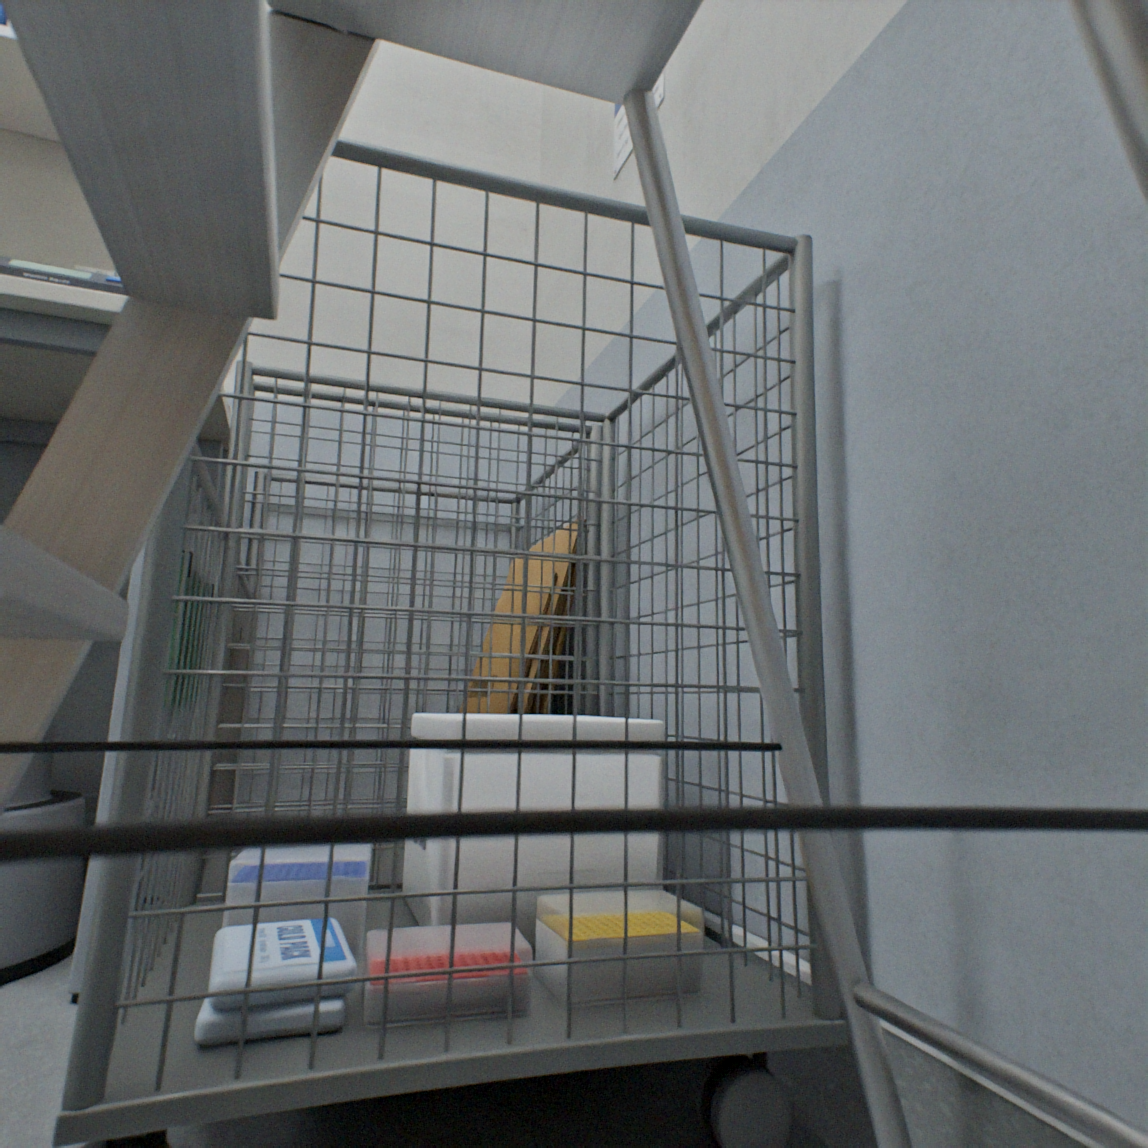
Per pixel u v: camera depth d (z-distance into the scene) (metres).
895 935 0.682
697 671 0.945
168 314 0.506
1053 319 0.584
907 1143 0.583
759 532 0.920
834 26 0.877
